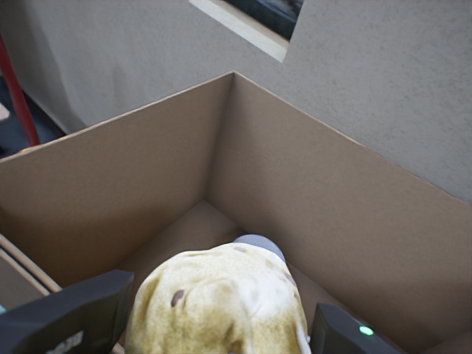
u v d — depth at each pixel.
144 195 0.416
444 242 0.373
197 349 0.114
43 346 0.096
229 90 0.440
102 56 1.039
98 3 0.931
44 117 1.648
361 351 0.110
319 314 0.136
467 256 0.367
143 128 0.336
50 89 1.463
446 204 0.351
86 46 1.081
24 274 0.186
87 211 0.341
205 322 0.116
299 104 0.614
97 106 1.216
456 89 0.443
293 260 0.538
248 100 0.430
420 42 0.449
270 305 0.132
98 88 1.150
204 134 0.453
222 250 0.154
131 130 0.323
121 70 0.997
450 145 0.473
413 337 0.471
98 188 0.333
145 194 0.416
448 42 0.431
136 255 0.490
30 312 0.099
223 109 0.457
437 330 0.441
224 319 0.117
